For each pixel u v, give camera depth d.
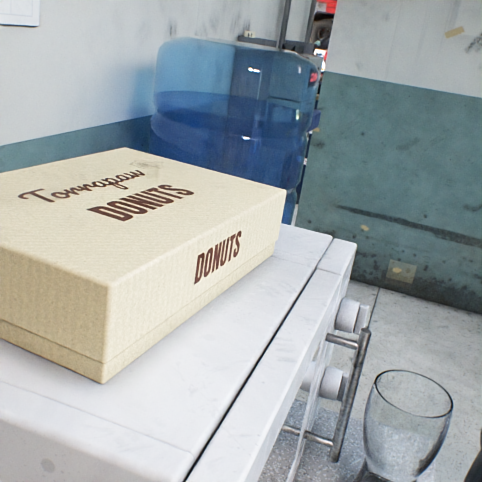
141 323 0.390
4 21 0.678
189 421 0.350
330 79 3.279
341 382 0.704
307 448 0.739
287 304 0.519
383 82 3.189
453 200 3.246
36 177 0.516
